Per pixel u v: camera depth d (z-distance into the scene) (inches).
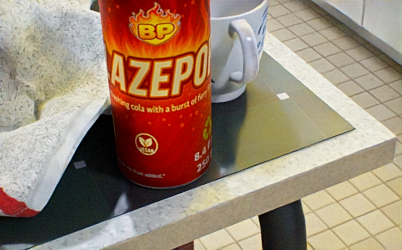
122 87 17.44
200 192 18.73
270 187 18.95
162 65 16.87
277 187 19.05
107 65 17.65
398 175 66.30
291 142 19.97
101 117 20.88
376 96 74.69
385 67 78.33
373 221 62.30
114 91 17.75
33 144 17.96
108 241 17.59
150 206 18.40
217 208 18.47
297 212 22.70
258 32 20.13
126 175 18.91
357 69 78.10
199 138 18.35
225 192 18.72
